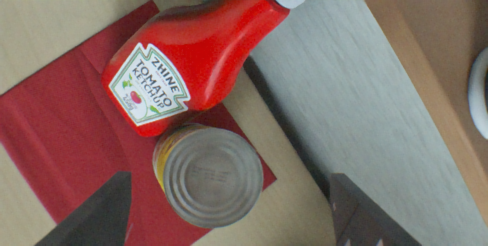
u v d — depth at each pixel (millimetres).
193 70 295
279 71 392
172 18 299
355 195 105
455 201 238
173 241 360
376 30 234
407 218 309
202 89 297
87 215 86
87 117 369
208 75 292
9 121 348
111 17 399
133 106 341
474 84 115
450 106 115
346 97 304
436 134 227
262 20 264
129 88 336
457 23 122
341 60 284
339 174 128
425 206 275
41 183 342
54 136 357
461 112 115
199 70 293
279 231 388
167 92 314
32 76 364
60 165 351
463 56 120
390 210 330
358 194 105
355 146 330
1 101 350
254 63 441
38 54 371
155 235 357
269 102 464
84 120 368
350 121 317
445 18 122
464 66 119
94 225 89
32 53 370
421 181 265
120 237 111
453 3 124
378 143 294
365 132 304
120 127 375
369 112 284
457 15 123
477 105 113
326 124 359
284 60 369
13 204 330
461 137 115
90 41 387
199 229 369
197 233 367
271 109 471
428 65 116
